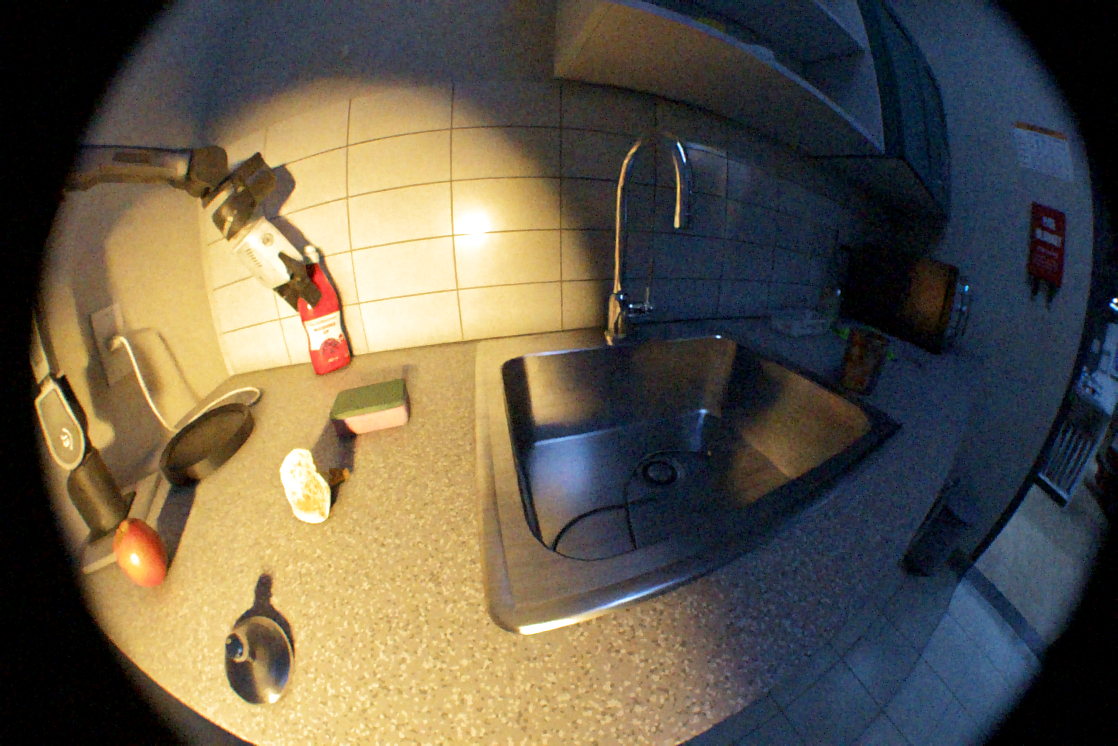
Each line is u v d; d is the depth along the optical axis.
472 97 0.400
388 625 0.121
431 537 0.190
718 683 0.097
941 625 0.344
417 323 0.535
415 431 0.309
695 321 0.700
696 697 0.092
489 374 0.439
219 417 0.251
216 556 0.102
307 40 0.214
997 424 0.466
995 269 0.430
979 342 0.564
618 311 0.561
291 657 0.072
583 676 0.110
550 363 0.525
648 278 0.571
